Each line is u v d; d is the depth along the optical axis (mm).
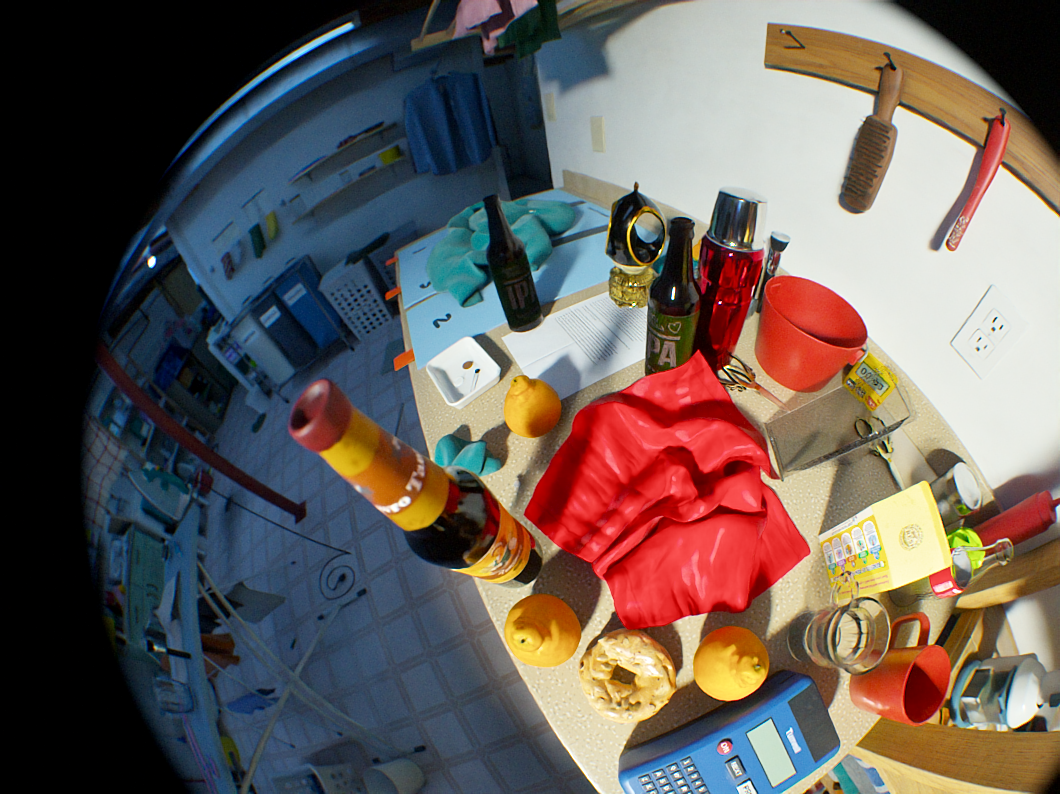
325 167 929
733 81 254
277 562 1170
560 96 563
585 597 314
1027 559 197
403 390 1653
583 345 468
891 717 172
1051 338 109
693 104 347
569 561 331
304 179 880
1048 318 103
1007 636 226
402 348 1814
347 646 1013
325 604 1093
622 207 352
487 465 360
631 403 412
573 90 511
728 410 406
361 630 1055
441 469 167
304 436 81
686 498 318
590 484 366
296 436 80
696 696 264
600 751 241
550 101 603
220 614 419
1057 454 141
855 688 234
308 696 857
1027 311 130
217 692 648
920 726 185
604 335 476
